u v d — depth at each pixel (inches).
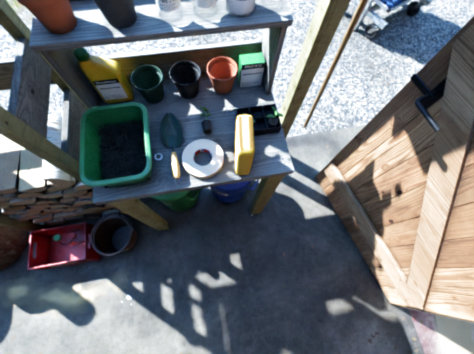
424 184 38.77
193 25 26.51
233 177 34.32
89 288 59.18
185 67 36.67
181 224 65.12
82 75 32.99
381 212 50.17
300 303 59.83
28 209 48.76
